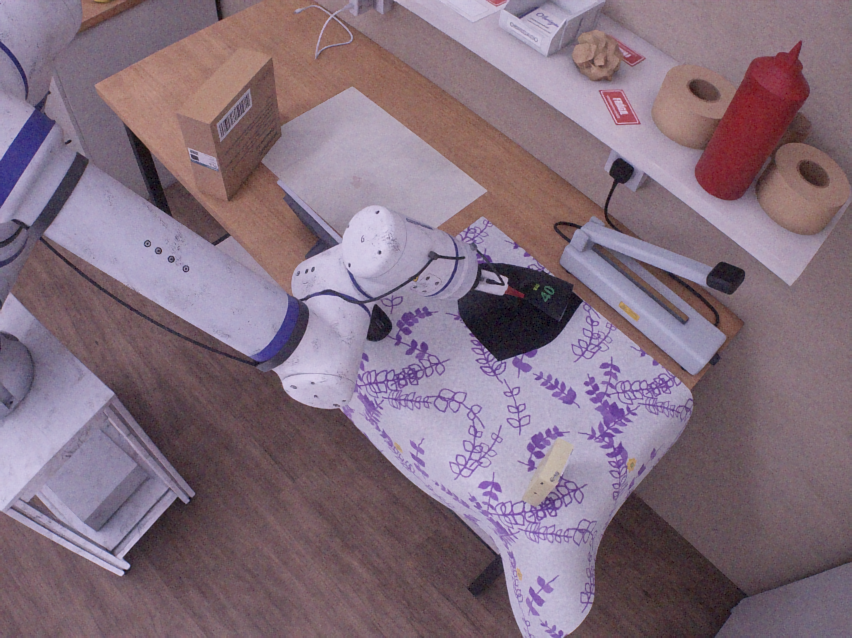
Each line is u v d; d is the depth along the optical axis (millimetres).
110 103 1403
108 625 1610
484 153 1396
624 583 1799
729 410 1412
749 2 856
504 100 1371
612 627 1731
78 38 1711
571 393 1118
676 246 1257
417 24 1421
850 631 1044
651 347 1182
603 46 918
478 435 1061
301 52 1526
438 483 1115
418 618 1711
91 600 1638
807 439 1272
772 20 847
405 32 1468
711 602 1781
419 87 1490
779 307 1146
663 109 890
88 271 2182
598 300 1225
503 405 1096
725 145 792
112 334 2067
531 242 1282
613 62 930
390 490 1892
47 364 1231
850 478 1233
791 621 1309
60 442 1153
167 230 736
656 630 1732
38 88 719
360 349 929
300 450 1930
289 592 1716
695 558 1848
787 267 805
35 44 646
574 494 1021
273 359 846
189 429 1929
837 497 1292
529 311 1174
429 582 1764
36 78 669
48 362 1234
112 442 1631
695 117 855
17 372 1165
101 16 1709
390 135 1400
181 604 1666
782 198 813
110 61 1849
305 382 870
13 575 1639
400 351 1130
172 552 1737
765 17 852
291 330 842
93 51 1779
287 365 860
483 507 1043
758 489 1487
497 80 1349
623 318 1209
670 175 867
